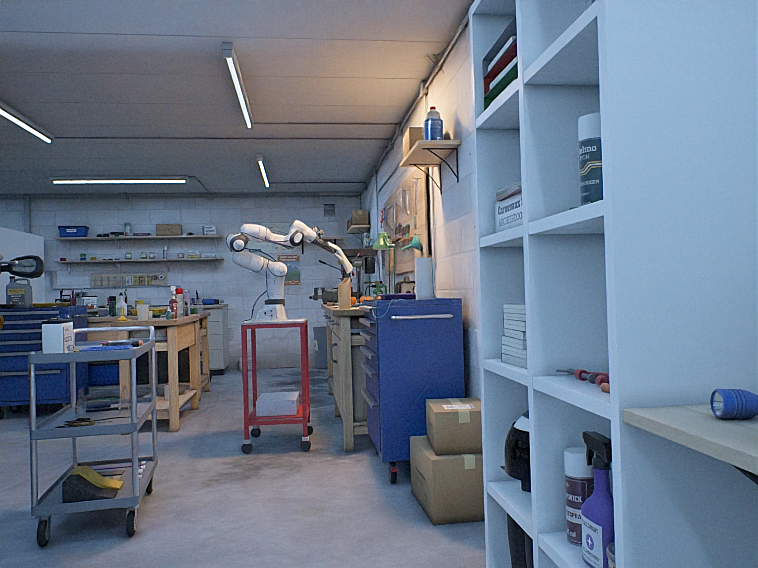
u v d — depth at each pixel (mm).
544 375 1412
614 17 1036
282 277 4052
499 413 1795
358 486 3165
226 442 4199
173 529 2650
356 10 3064
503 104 1567
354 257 6389
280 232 8424
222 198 8335
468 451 2684
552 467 1411
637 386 1031
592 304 1430
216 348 7726
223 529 2634
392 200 5489
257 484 3247
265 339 8379
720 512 1046
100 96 4248
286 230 8436
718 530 1045
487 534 1788
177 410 4578
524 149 1416
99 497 2583
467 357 3296
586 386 1247
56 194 8061
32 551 2459
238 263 3988
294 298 8437
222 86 4117
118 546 2485
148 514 2843
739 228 1060
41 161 6168
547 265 1418
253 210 8385
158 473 3503
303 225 4132
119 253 8152
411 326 3184
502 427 1796
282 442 4153
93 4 2923
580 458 1327
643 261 1036
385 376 3162
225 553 2387
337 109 4707
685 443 848
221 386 6816
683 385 1041
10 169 6498
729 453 760
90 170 6667
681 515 1037
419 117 4397
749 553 1052
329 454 3809
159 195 8230
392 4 3011
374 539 2481
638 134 1038
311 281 8472
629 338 1030
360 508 2842
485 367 1770
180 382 5941
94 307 7942
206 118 4845
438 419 2681
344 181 7758
